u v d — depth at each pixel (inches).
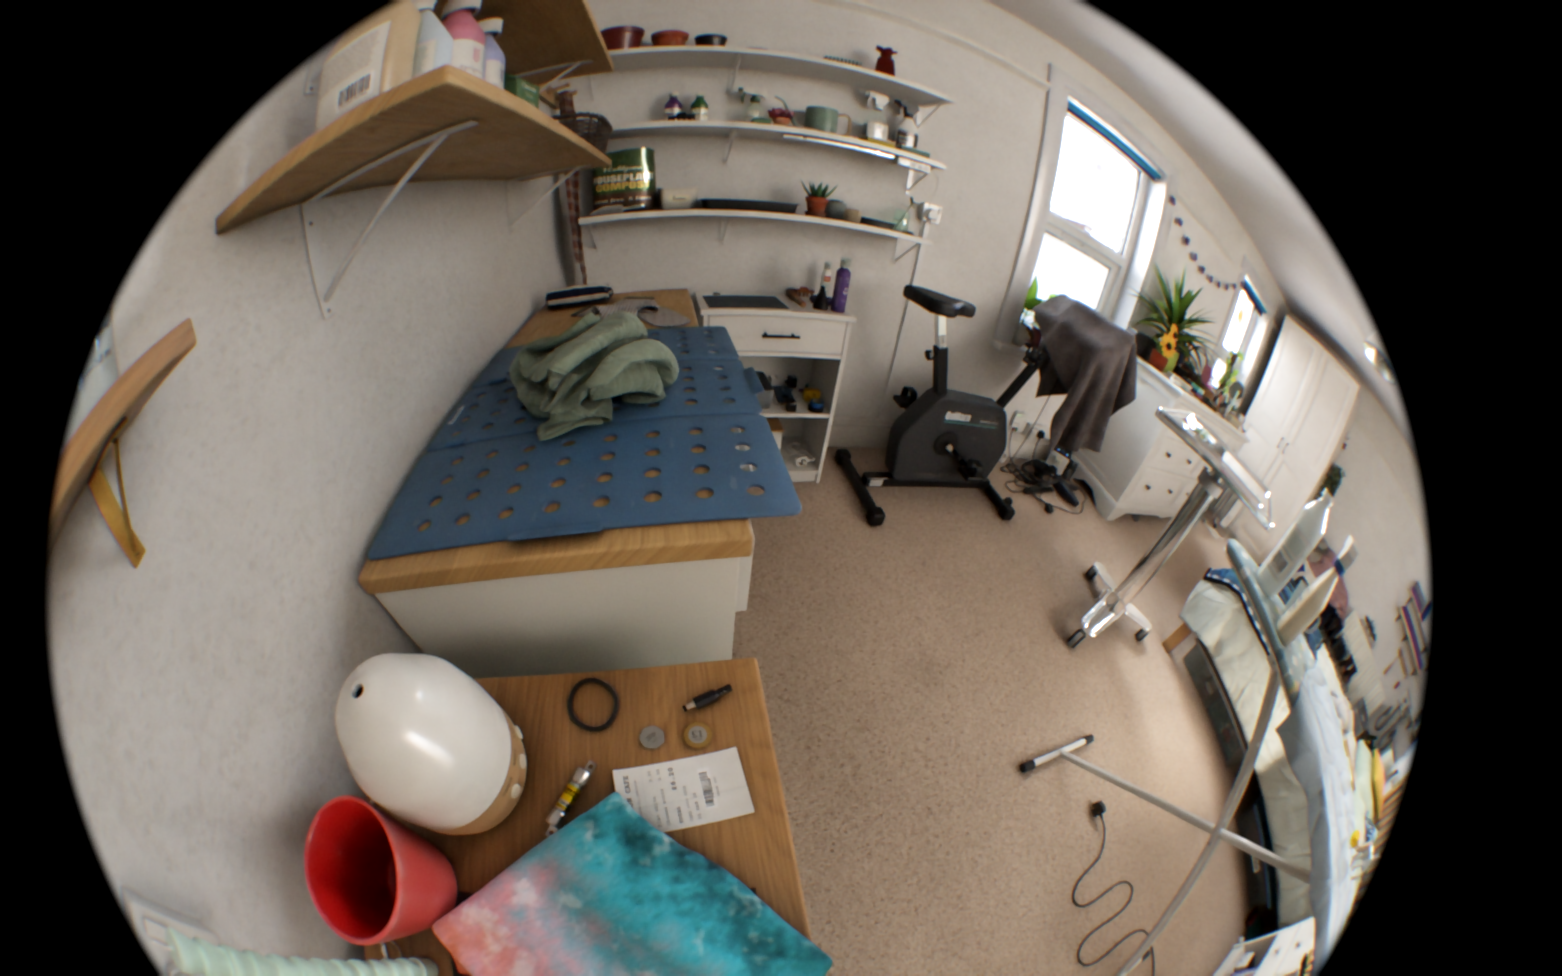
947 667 50.88
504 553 13.96
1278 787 21.72
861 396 72.51
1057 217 43.00
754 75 25.64
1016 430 80.18
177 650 4.03
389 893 8.48
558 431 18.24
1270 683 13.88
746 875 10.93
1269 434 55.84
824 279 51.56
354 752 6.82
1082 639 51.15
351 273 9.56
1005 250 47.92
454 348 21.34
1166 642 53.26
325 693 10.98
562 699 14.08
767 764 13.17
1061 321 46.47
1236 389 48.89
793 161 37.97
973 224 44.80
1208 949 17.99
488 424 19.64
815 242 48.97
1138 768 40.50
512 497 15.64
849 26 16.54
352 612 13.34
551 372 15.16
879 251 50.21
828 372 59.45
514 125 7.57
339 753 11.08
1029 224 42.29
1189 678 49.64
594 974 8.29
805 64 21.55
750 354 52.38
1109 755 42.27
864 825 38.83
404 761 7.38
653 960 8.73
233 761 5.57
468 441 18.43
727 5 13.77
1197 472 65.37
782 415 60.93
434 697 8.47
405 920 6.29
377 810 7.58
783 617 54.54
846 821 39.12
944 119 29.43
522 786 11.61
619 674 14.86
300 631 9.98
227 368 4.80
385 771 7.12
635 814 10.75
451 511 15.08
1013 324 59.36
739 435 18.84
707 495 16.25
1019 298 54.79
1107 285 53.65
